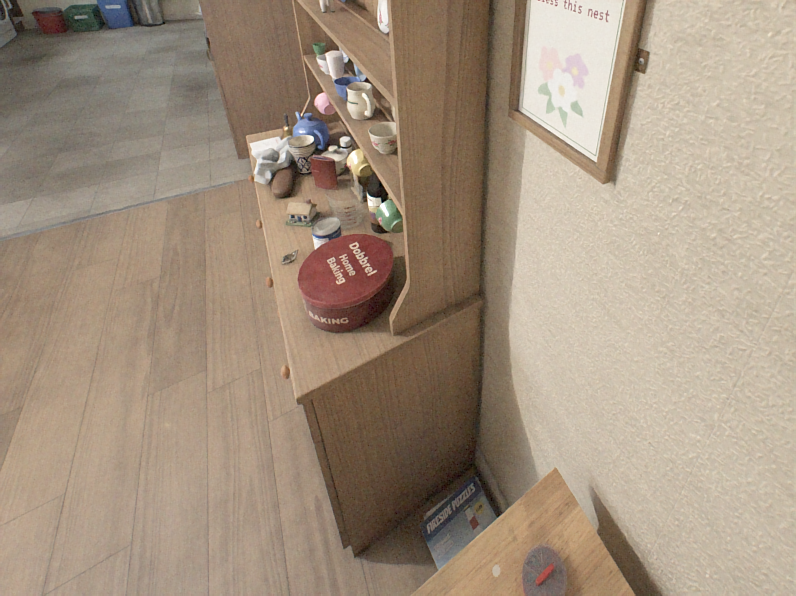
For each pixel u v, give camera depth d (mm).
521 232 868
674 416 596
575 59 606
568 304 772
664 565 688
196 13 6469
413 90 734
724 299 486
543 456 1005
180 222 2452
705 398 541
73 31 5529
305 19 1652
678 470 612
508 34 756
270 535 1270
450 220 920
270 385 1663
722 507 554
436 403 1159
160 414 1545
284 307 1014
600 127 591
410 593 1182
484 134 876
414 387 1068
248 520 1298
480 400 1323
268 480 1390
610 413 730
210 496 1344
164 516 1293
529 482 1115
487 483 1394
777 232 417
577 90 616
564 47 621
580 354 773
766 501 494
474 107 831
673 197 518
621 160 581
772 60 388
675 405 590
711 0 426
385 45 1043
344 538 1168
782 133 394
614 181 601
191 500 1332
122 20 5799
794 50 371
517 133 800
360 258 1039
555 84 658
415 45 701
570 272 745
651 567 720
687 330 543
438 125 796
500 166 886
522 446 1105
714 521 572
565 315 789
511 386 1084
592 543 723
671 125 498
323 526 1297
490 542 715
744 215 443
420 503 1342
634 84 533
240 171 2949
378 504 1194
